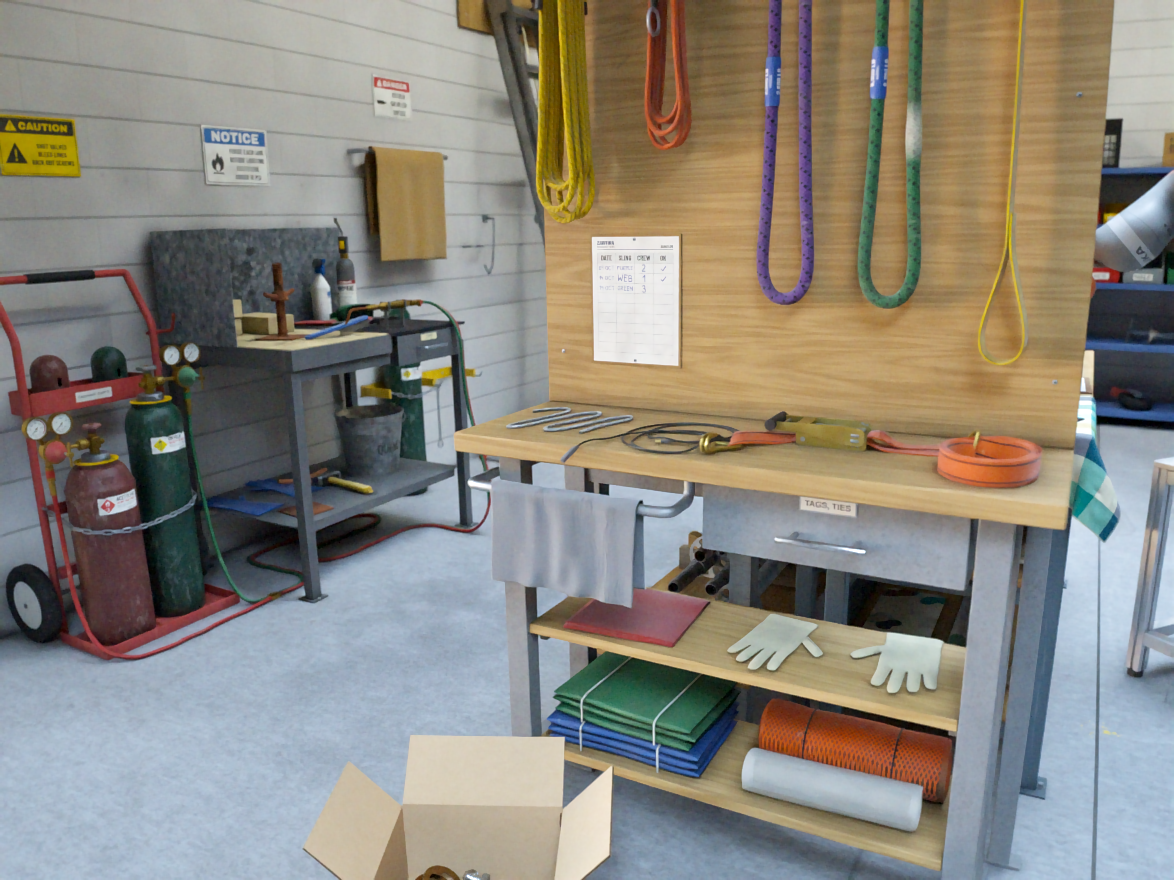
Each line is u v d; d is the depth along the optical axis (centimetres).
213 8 314.9
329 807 149.3
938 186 146.2
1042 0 132.9
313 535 295.8
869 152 145.2
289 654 260.6
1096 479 166.9
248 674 248.7
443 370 451.9
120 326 297.7
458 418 361.4
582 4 164.5
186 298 297.7
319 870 170.6
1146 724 213.6
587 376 187.3
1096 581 301.3
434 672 249.2
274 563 333.2
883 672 148.8
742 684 197.9
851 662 154.7
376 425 349.6
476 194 461.9
